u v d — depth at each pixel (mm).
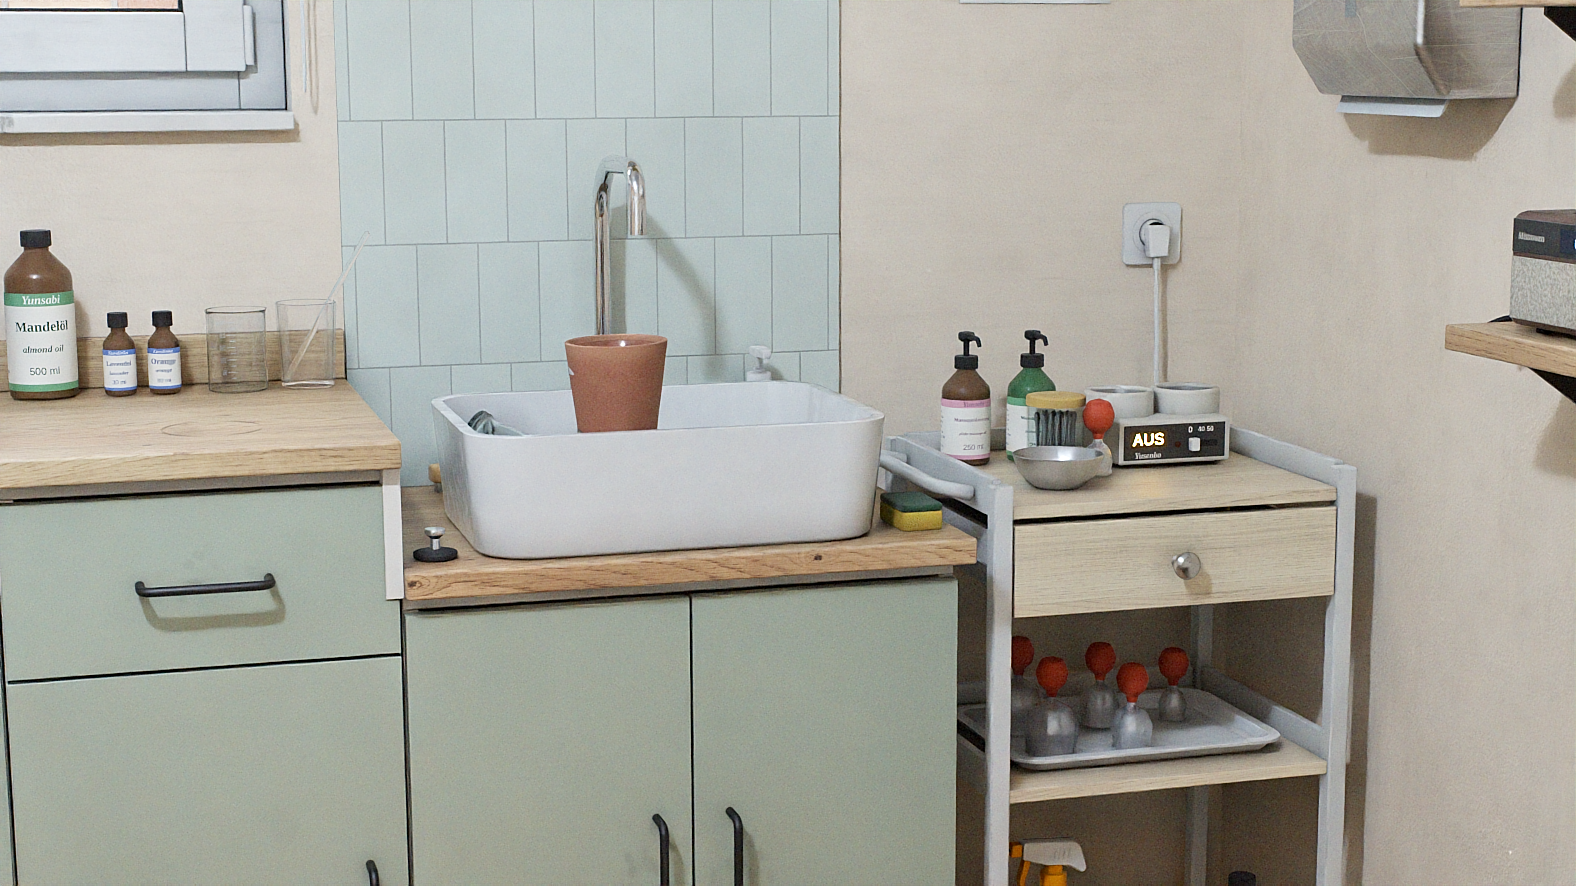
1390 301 2949
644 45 3037
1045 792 2894
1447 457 2844
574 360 2649
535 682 2624
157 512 2480
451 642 2590
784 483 2666
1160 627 3387
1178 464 3101
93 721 2496
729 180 3097
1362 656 3058
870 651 2730
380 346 3004
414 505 2921
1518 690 2728
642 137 3055
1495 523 2755
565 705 2638
